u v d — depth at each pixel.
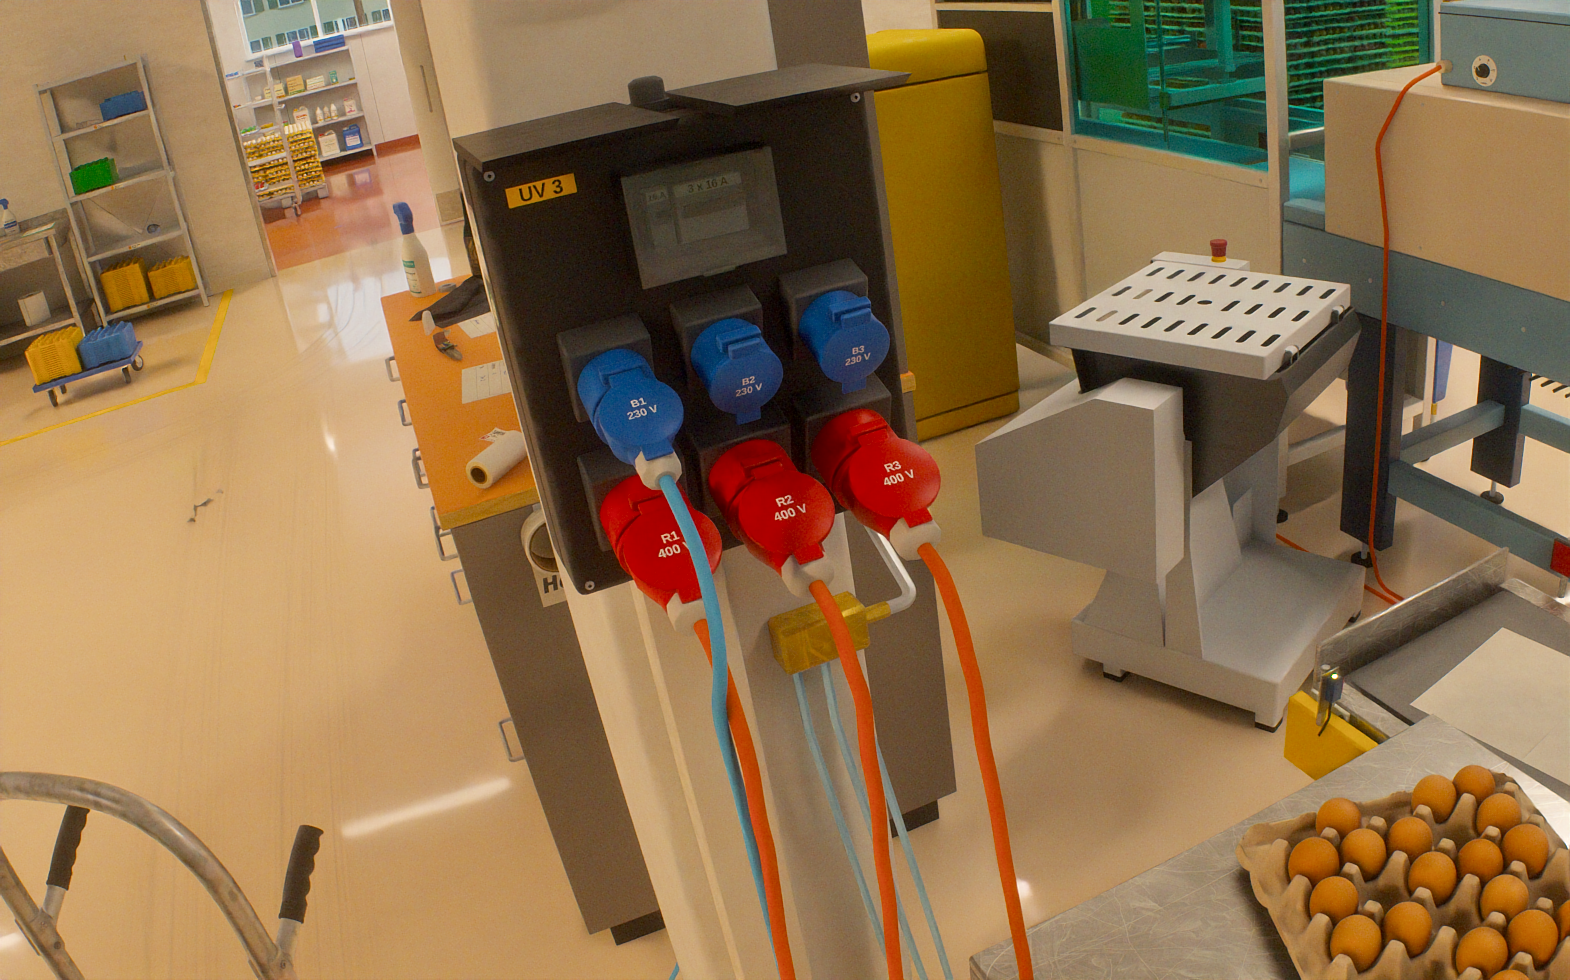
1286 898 0.936
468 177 0.823
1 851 1.171
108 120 7.108
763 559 0.877
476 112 0.907
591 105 0.906
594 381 0.831
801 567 0.845
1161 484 2.183
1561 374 2.137
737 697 0.798
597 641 1.208
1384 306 2.529
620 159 0.828
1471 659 1.440
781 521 0.854
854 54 1.676
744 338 0.846
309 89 13.753
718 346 0.846
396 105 14.626
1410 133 2.316
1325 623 2.483
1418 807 0.979
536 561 1.690
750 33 0.937
